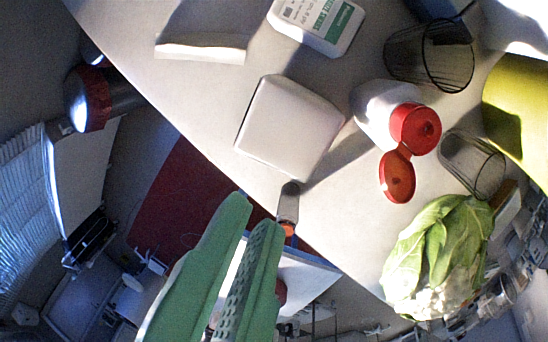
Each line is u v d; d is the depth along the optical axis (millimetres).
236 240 68
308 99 159
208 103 255
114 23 204
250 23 201
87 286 2234
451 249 177
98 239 1725
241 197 83
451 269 166
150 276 2403
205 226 1822
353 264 363
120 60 235
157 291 2381
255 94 166
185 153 1472
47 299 1260
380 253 340
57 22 335
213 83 241
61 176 912
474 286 147
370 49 194
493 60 143
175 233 1970
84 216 1624
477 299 422
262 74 229
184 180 1598
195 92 250
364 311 2295
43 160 722
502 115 138
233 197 80
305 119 167
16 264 475
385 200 285
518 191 177
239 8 192
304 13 145
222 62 227
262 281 63
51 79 540
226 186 1557
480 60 154
